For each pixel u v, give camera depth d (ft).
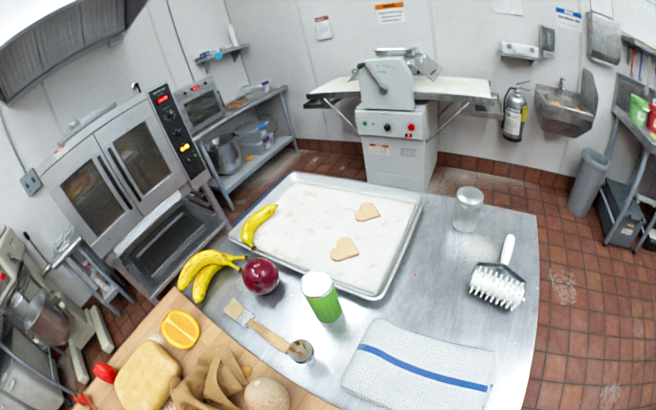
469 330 1.151
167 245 6.183
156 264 5.644
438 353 1.054
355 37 6.138
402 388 0.962
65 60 3.216
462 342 1.112
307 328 1.429
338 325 1.405
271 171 9.412
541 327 2.949
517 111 4.472
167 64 6.303
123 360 1.253
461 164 6.890
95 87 4.558
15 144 2.747
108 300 4.764
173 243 6.193
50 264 3.717
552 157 4.907
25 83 2.358
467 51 4.787
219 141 8.284
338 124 8.554
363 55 6.410
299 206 2.385
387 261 1.678
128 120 3.606
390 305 1.429
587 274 3.150
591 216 4.083
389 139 5.478
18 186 3.029
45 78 3.036
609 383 1.305
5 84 1.715
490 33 4.135
